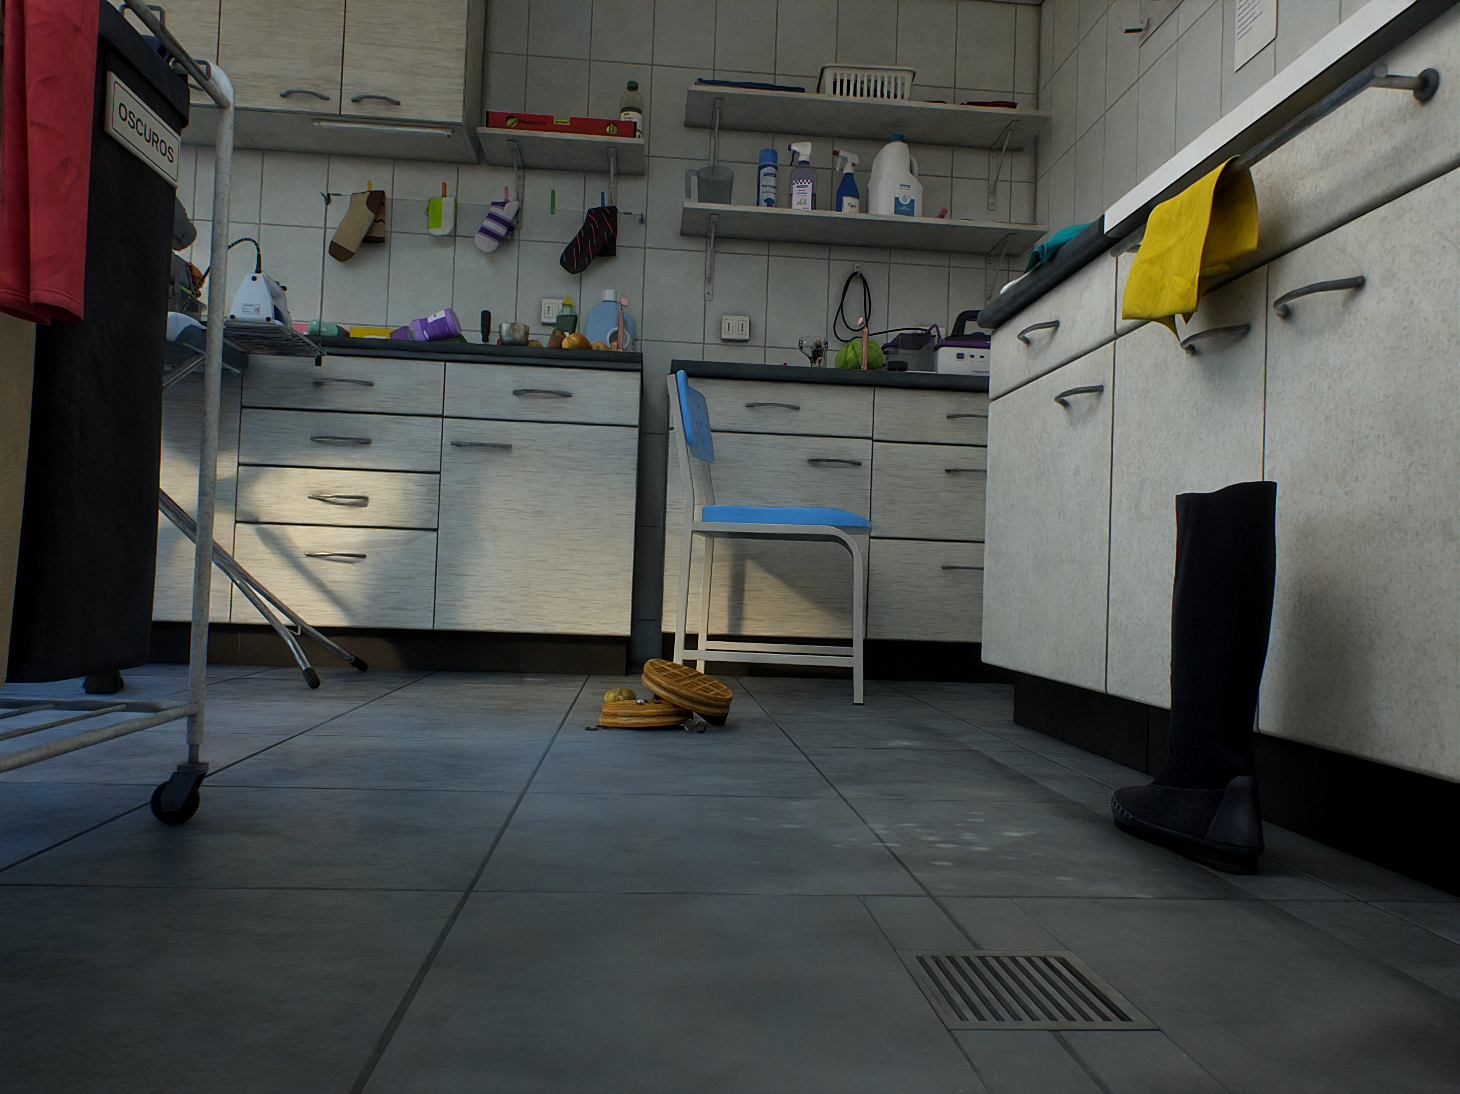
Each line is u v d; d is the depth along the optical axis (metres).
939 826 1.211
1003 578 2.084
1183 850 1.106
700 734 1.860
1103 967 0.774
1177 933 0.858
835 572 2.977
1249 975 0.768
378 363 2.795
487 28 3.351
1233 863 1.047
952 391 3.020
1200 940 0.842
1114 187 2.882
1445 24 0.960
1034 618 1.911
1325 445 1.107
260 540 2.758
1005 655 2.056
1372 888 1.015
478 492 2.808
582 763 1.532
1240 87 2.272
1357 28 1.040
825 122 3.325
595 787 1.363
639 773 1.471
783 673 3.028
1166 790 1.136
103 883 0.887
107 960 0.718
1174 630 1.138
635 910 0.867
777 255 3.411
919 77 3.465
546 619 2.814
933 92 3.468
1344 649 1.065
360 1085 0.560
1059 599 1.800
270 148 3.266
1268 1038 0.659
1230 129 1.265
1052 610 1.828
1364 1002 0.724
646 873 0.976
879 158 3.281
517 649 2.875
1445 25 0.960
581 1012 0.661
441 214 3.239
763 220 3.216
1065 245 1.761
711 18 3.413
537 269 3.344
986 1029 0.658
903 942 0.813
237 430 2.760
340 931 0.792
